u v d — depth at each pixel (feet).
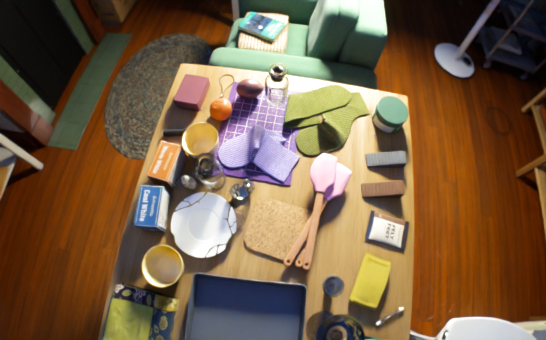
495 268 4.578
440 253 4.697
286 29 4.543
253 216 2.418
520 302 4.304
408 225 2.417
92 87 5.859
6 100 4.069
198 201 2.423
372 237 2.364
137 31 6.588
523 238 4.806
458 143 5.609
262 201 2.472
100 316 4.087
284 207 2.457
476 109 6.002
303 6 4.582
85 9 5.610
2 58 3.890
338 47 3.665
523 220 4.958
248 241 2.334
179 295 2.149
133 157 5.219
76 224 4.673
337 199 2.513
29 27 4.371
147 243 2.300
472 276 4.527
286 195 2.514
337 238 2.378
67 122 5.488
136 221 2.168
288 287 2.199
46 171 5.045
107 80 5.940
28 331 3.841
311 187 2.550
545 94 5.327
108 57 6.218
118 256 2.241
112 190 4.963
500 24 7.471
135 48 6.349
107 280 4.333
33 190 4.874
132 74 6.009
